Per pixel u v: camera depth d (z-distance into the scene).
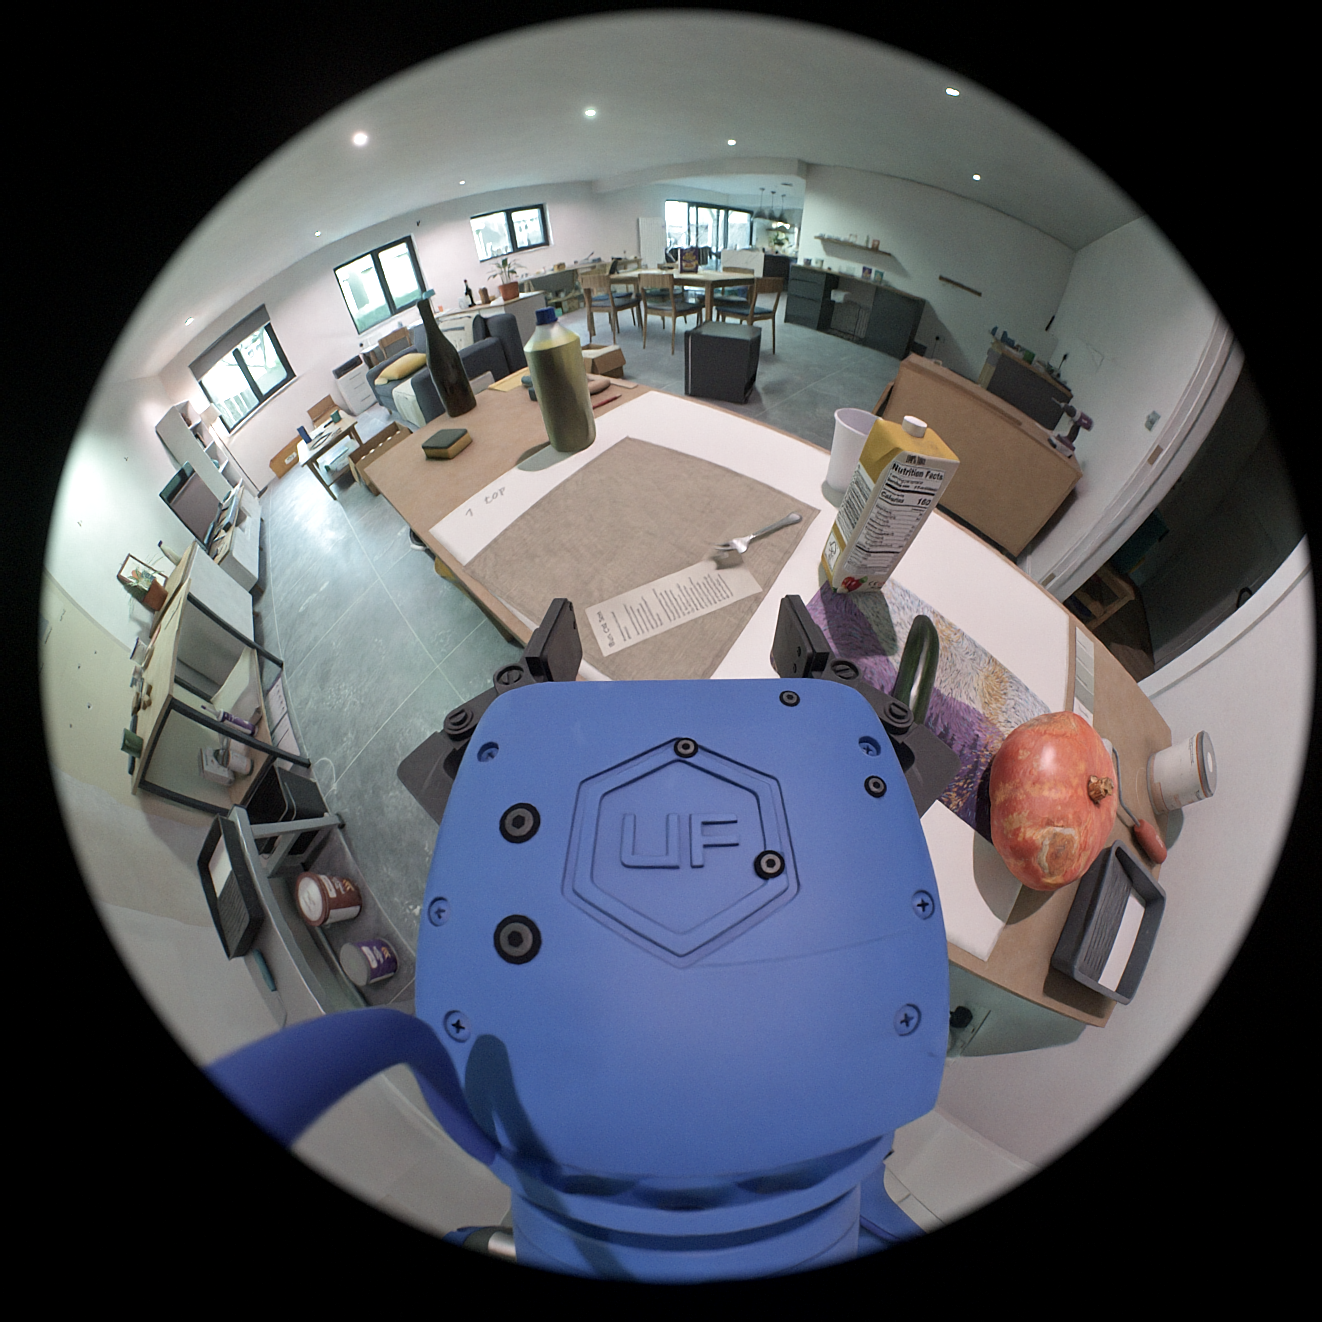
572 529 0.445
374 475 0.582
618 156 1.725
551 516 0.460
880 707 0.102
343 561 1.590
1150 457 0.430
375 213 1.110
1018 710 0.310
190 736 0.648
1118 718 0.286
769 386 2.345
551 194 2.609
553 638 0.121
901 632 0.362
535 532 0.446
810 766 0.066
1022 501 1.179
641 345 2.937
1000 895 0.219
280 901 0.655
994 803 0.239
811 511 0.455
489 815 0.058
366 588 1.469
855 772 0.064
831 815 0.057
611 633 0.368
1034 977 0.158
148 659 0.412
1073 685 0.319
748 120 0.806
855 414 0.420
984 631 0.363
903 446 0.221
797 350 2.912
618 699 0.080
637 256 4.605
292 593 1.509
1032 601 0.386
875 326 2.936
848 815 0.057
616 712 0.077
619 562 0.414
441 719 1.144
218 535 1.303
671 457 0.518
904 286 2.535
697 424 0.572
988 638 0.358
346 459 2.018
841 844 0.053
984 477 1.263
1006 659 0.343
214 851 0.377
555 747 0.070
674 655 0.356
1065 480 0.934
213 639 0.933
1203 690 0.195
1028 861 0.181
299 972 0.310
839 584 0.370
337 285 1.708
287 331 1.598
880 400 1.345
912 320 2.579
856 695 0.081
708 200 4.196
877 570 0.341
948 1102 0.175
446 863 0.050
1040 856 0.173
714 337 1.782
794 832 0.055
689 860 0.053
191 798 0.475
